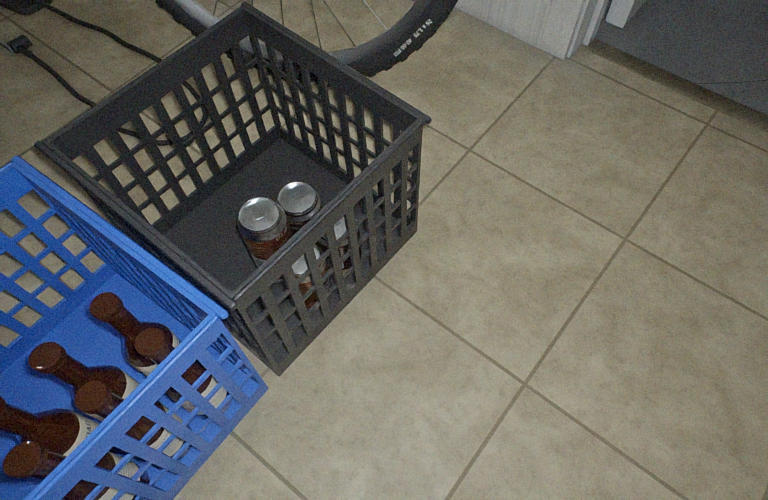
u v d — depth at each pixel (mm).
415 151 766
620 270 907
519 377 823
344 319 869
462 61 1137
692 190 980
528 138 1040
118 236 628
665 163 1008
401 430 788
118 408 538
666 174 997
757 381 820
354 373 828
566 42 1099
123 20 1197
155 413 593
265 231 765
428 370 829
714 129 1044
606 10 1202
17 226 955
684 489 752
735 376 824
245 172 1002
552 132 1046
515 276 903
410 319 868
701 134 1039
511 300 883
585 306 877
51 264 920
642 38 1160
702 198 972
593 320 866
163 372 554
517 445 778
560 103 1080
